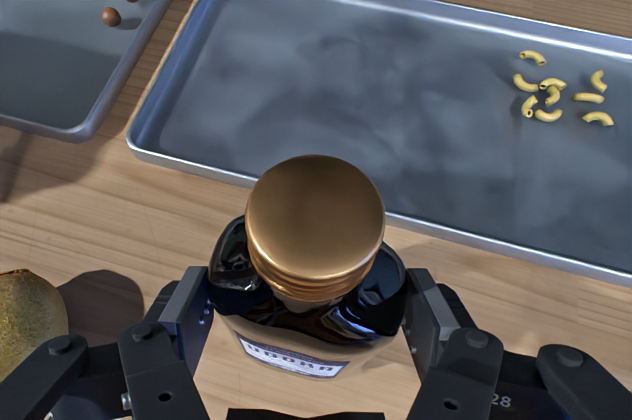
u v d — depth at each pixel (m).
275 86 0.286
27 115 0.280
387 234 0.246
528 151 0.263
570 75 0.287
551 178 0.256
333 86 0.285
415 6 0.305
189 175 0.263
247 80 0.288
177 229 0.249
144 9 0.317
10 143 0.275
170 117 0.277
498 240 0.226
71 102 0.283
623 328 0.223
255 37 0.304
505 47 0.297
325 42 0.301
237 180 0.249
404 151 0.264
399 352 0.220
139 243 0.246
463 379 0.085
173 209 0.254
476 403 0.079
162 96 0.281
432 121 0.273
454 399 0.080
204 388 0.214
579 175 0.256
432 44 0.299
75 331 0.226
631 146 0.264
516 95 0.281
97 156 0.270
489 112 0.275
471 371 0.095
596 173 0.257
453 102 0.279
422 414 0.077
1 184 0.263
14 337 0.186
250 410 0.088
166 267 0.240
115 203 0.256
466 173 0.258
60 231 0.250
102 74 0.292
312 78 0.288
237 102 0.281
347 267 0.092
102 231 0.249
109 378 0.105
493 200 0.250
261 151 0.266
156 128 0.274
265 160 0.263
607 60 0.292
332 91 0.284
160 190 0.259
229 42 0.302
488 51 0.296
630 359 0.217
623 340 0.221
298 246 0.093
